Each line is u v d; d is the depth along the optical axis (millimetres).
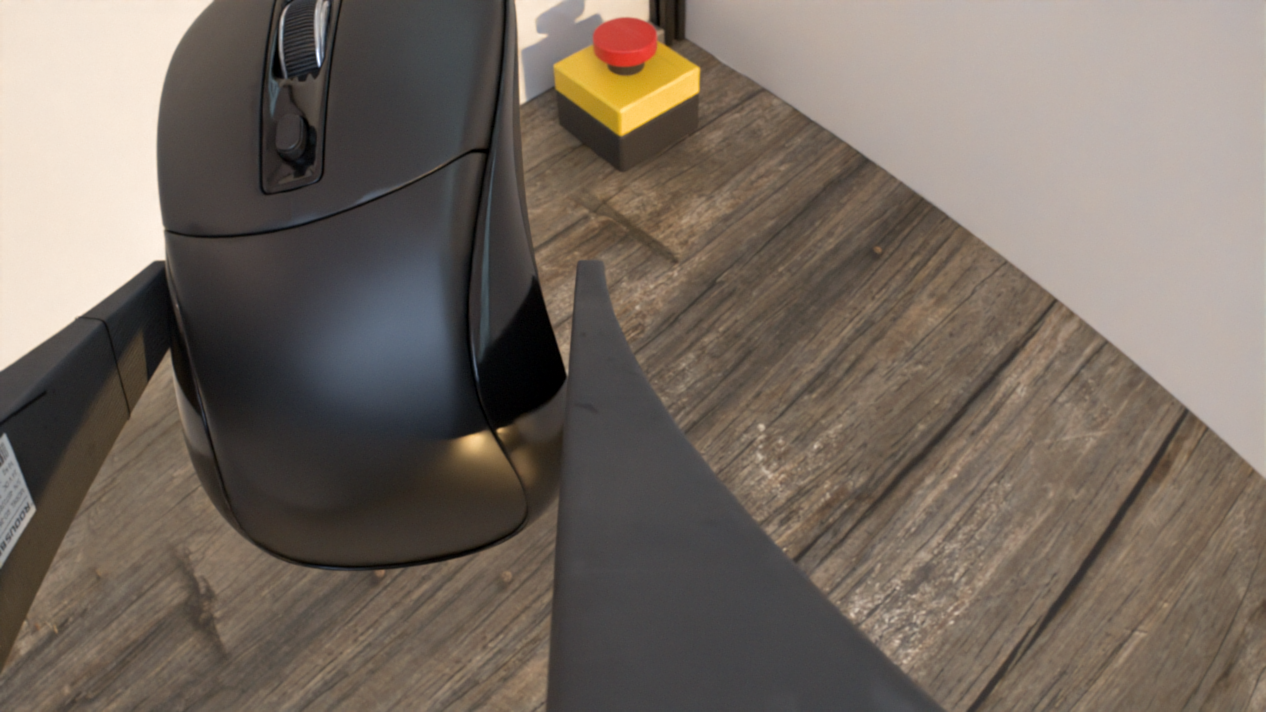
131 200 464
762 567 70
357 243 110
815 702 57
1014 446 478
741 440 485
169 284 119
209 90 121
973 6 459
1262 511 445
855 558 445
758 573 70
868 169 600
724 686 58
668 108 586
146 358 121
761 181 594
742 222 574
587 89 570
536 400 120
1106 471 466
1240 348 431
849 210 579
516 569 446
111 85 410
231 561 446
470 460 116
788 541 452
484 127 121
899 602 431
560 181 597
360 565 135
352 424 111
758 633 63
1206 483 458
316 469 112
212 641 420
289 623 428
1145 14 373
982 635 418
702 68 664
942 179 561
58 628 418
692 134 621
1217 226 406
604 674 59
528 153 614
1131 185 441
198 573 442
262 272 110
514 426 118
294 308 109
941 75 510
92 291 479
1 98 363
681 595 67
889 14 513
